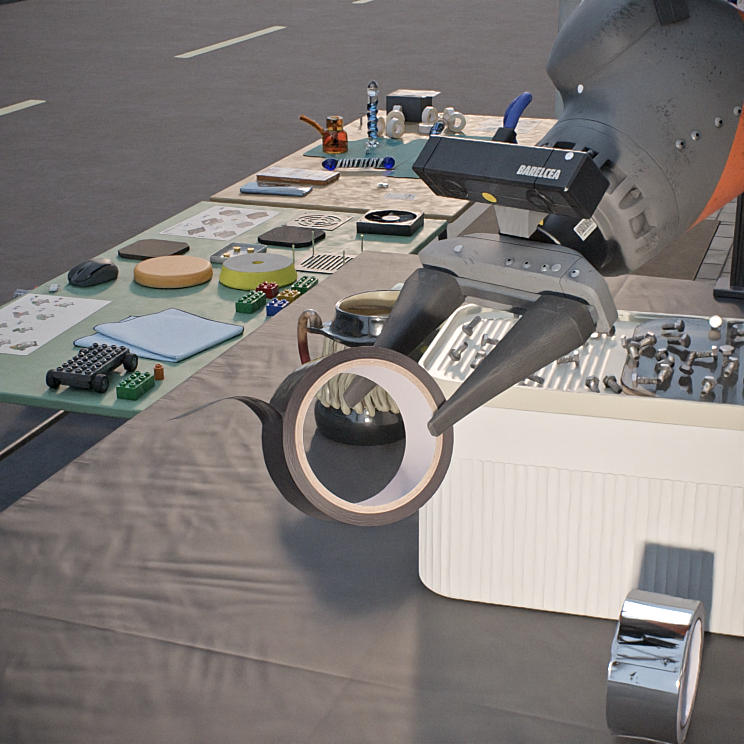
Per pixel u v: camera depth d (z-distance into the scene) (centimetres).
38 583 124.9
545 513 115.7
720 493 111.0
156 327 237.7
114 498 141.0
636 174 82.0
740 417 108.2
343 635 116.2
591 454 112.7
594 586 116.9
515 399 112.7
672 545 113.7
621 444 111.7
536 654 113.2
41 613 120.0
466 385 76.3
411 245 287.2
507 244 83.2
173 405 164.3
